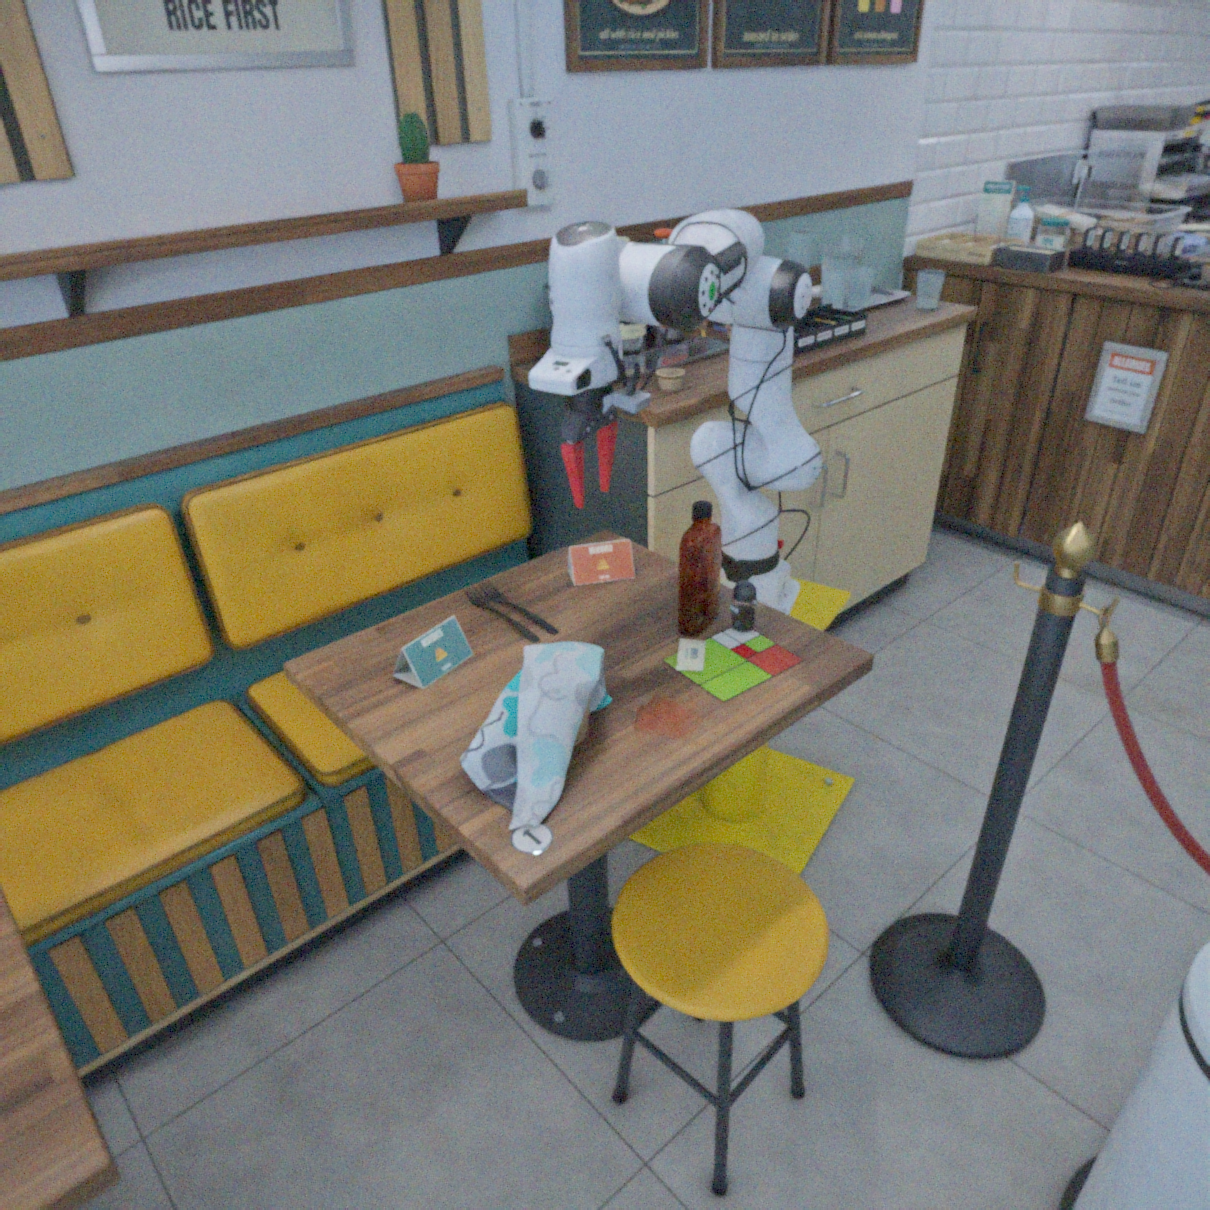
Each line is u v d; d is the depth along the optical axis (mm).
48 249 1355
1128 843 2026
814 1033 1649
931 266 3015
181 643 1719
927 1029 1626
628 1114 1530
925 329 2399
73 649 1606
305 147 1665
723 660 1381
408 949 1832
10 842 1489
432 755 1208
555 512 2250
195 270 1618
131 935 1480
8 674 1543
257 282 1698
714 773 1194
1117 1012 1667
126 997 1527
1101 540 2950
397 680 1359
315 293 1774
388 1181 1445
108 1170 761
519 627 1465
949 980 1682
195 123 1531
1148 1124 1103
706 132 2294
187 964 1579
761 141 2434
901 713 2453
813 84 2485
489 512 2107
